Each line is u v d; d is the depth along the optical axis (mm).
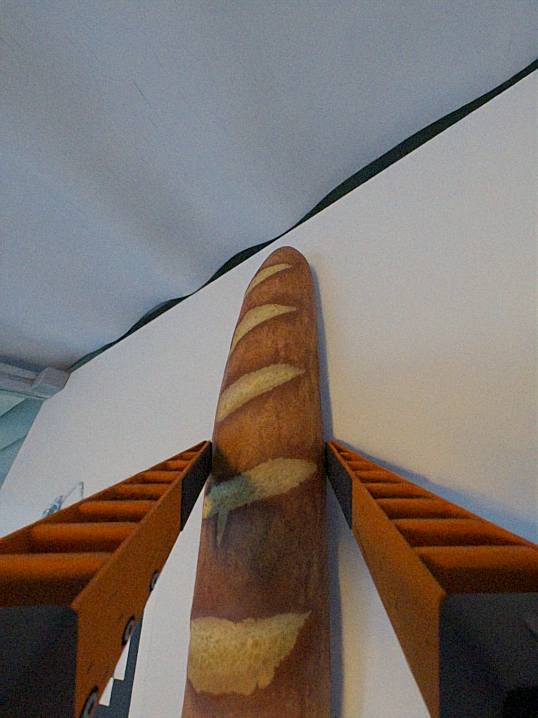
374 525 71
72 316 359
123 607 54
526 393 108
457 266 151
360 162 250
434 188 190
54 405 427
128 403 293
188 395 237
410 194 201
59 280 317
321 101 207
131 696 139
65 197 226
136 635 154
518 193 152
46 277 309
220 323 265
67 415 376
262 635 86
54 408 421
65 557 52
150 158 227
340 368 162
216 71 176
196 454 110
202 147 214
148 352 327
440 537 65
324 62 189
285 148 222
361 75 199
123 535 61
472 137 193
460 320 136
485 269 142
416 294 157
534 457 98
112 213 241
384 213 207
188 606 145
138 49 168
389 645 96
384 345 153
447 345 134
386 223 200
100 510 70
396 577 59
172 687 130
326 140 230
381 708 90
